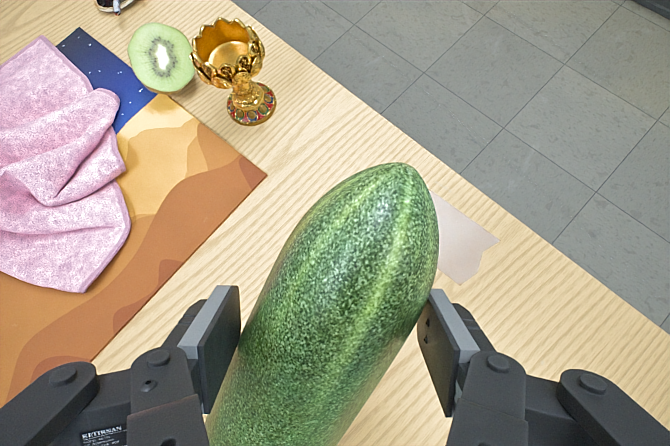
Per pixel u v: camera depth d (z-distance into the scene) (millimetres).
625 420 72
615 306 260
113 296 287
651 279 938
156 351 88
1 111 312
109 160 305
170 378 81
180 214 304
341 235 98
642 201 1000
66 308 287
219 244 297
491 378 83
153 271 291
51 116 311
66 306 288
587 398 78
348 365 105
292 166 313
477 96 1137
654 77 1110
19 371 276
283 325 106
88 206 297
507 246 279
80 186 297
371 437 247
